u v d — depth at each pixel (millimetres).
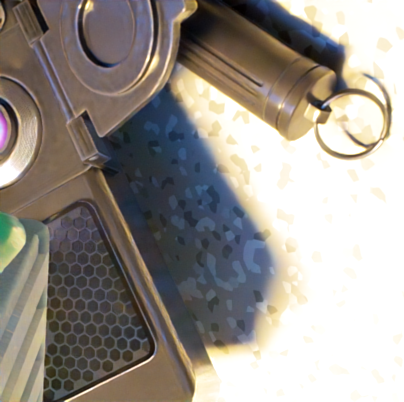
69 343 205
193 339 212
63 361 205
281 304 223
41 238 98
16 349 88
